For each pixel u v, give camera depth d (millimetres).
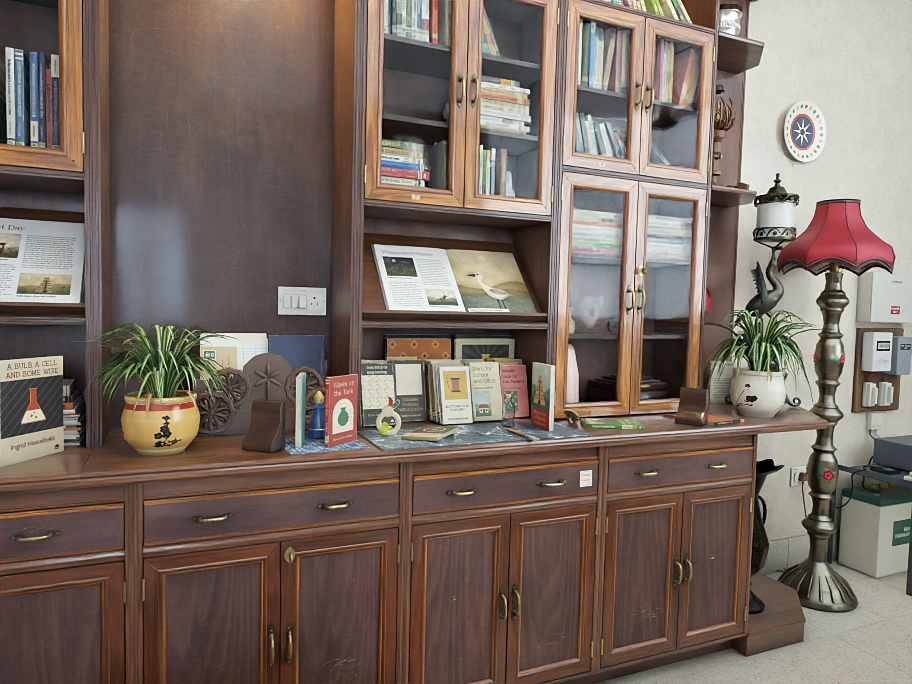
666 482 2080
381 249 2091
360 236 1863
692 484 2129
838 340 2690
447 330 2273
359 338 1881
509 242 2351
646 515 2066
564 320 2167
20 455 1454
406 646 1743
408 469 1714
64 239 1710
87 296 1596
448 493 1764
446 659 1806
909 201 3273
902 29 3168
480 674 1854
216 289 1956
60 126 1554
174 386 1612
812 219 2717
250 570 1572
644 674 2156
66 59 1548
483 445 1764
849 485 3224
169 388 1575
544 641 1937
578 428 2035
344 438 1724
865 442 3253
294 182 2029
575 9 2108
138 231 1860
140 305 1875
